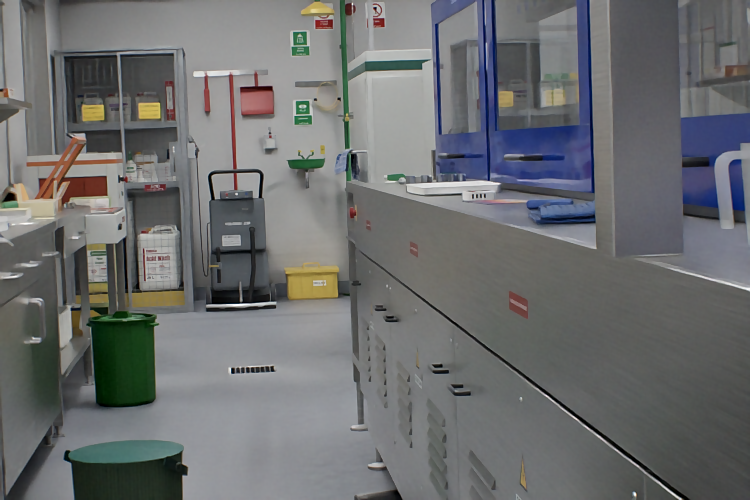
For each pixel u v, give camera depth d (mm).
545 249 2101
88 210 7420
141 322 6844
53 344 5889
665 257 1638
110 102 11178
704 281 1400
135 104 11464
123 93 10646
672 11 1639
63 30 11376
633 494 1678
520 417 2339
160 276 10886
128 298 10806
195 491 5101
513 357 2377
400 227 3874
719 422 1373
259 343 8916
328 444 5823
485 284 2611
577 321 1924
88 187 8486
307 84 11569
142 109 10654
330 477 5242
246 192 10782
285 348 8652
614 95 1638
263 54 11533
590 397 1870
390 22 11611
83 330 7515
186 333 9533
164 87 11477
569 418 1994
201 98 11509
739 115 2150
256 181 11591
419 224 3483
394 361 4158
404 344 3895
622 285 1694
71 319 8016
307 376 7567
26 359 5110
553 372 2082
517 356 2343
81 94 11420
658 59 1641
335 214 11667
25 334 5111
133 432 6219
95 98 11170
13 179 8529
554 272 2048
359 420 6093
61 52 10578
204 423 6366
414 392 3721
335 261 11691
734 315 1320
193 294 11255
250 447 5819
